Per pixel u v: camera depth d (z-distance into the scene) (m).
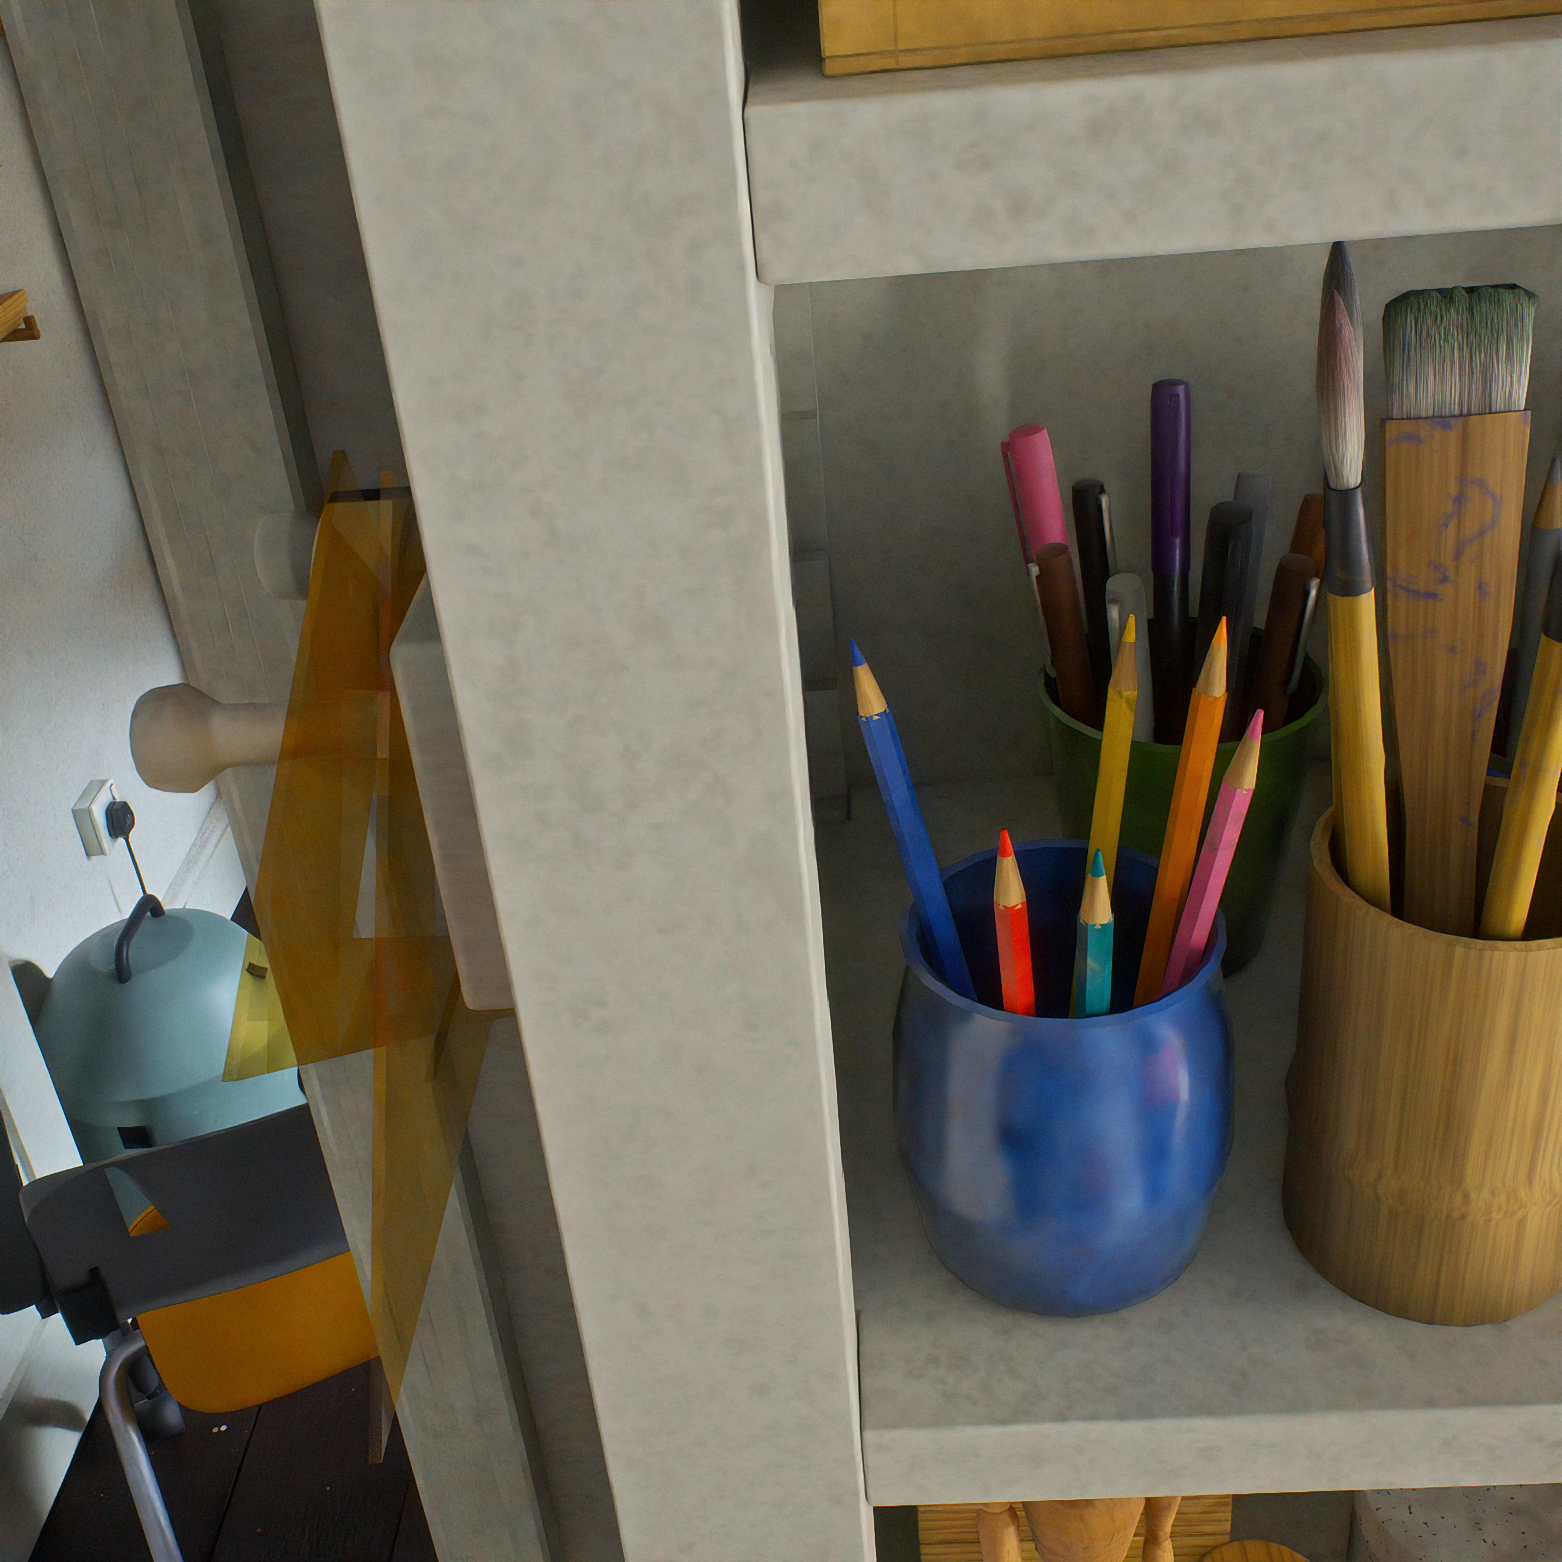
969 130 0.277
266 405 0.533
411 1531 2.068
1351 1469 0.433
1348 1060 0.421
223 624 0.580
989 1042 0.409
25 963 2.472
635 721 0.325
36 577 2.572
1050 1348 0.448
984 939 0.473
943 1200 0.437
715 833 0.337
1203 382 0.602
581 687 0.321
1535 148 0.276
